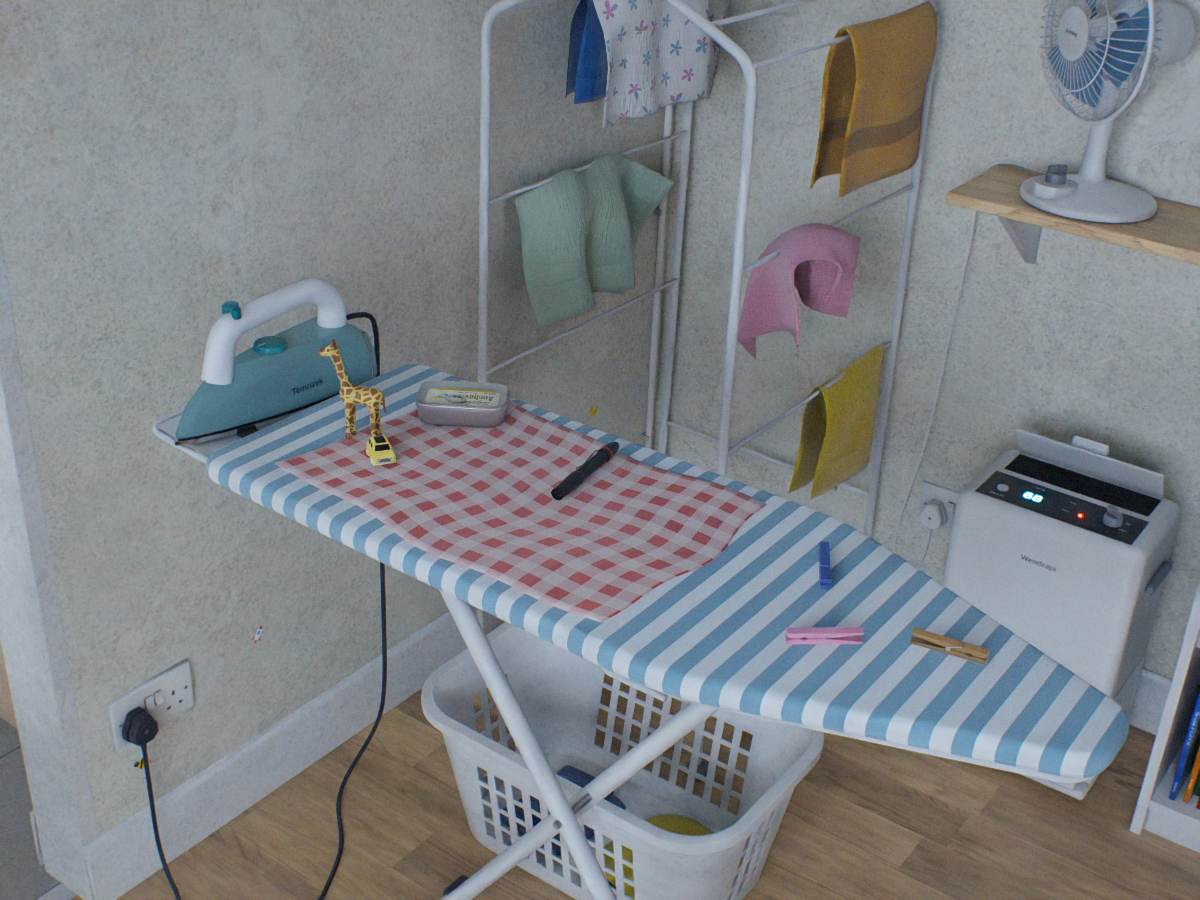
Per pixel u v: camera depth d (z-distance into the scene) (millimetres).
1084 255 2430
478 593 1418
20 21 1638
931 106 2498
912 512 2821
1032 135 2409
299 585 2344
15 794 2390
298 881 2249
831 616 1397
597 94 2430
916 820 2433
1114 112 2160
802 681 1303
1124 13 2192
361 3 2060
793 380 2877
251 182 1998
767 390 2923
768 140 2715
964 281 2580
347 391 1645
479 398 1725
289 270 2110
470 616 1670
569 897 2246
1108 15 2050
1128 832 2424
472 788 2261
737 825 2015
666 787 2441
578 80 2397
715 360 2974
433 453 1654
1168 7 2123
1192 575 2518
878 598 1428
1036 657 1350
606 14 2156
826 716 1275
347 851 2313
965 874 2323
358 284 2239
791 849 2360
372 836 2346
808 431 2538
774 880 2296
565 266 2486
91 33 1719
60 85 1707
